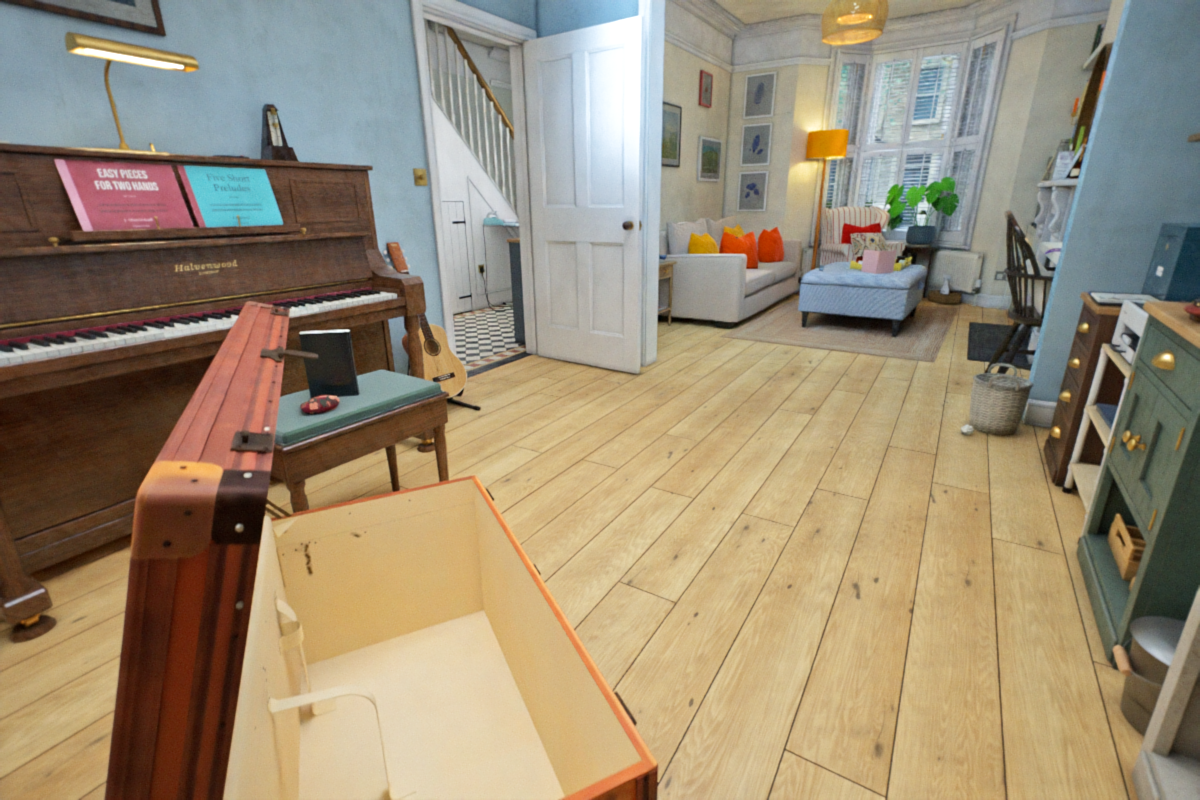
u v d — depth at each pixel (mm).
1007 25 5476
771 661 1439
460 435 2848
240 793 706
